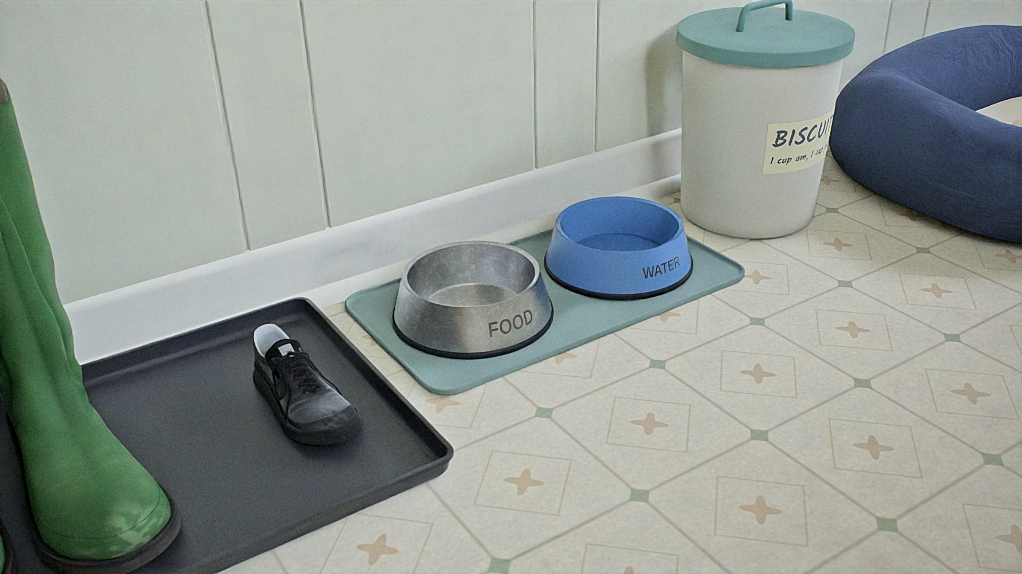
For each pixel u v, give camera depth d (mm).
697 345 1111
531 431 984
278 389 995
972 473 912
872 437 961
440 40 1174
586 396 1032
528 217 1351
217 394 1048
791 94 1219
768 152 1259
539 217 1362
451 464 943
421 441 967
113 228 1047
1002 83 1603
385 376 1074
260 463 947
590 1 1272
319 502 897
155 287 1092
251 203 1124
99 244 1046
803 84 1215
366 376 1059
